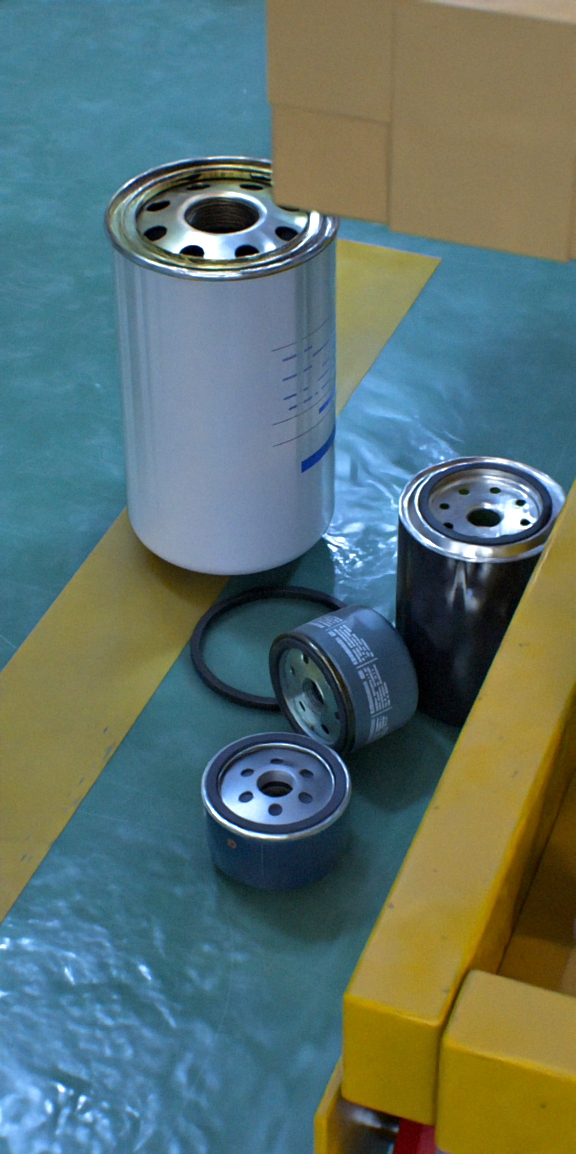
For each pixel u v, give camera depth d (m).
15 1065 1.033
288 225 1.200
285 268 1.162
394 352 1.508
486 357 1.502
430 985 0.787
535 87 0.520
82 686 1.241
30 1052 1.039
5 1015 1.057
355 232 1.635
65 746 1.203
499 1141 0.788
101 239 1.631
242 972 1.077
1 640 1.274
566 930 0.880
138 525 1.302
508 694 0.908
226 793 1.109
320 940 1.092
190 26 1.915
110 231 1.188
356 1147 0.884
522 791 0.864
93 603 1.299
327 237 1.182
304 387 1.224
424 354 1.505
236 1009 1.058
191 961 1.082
